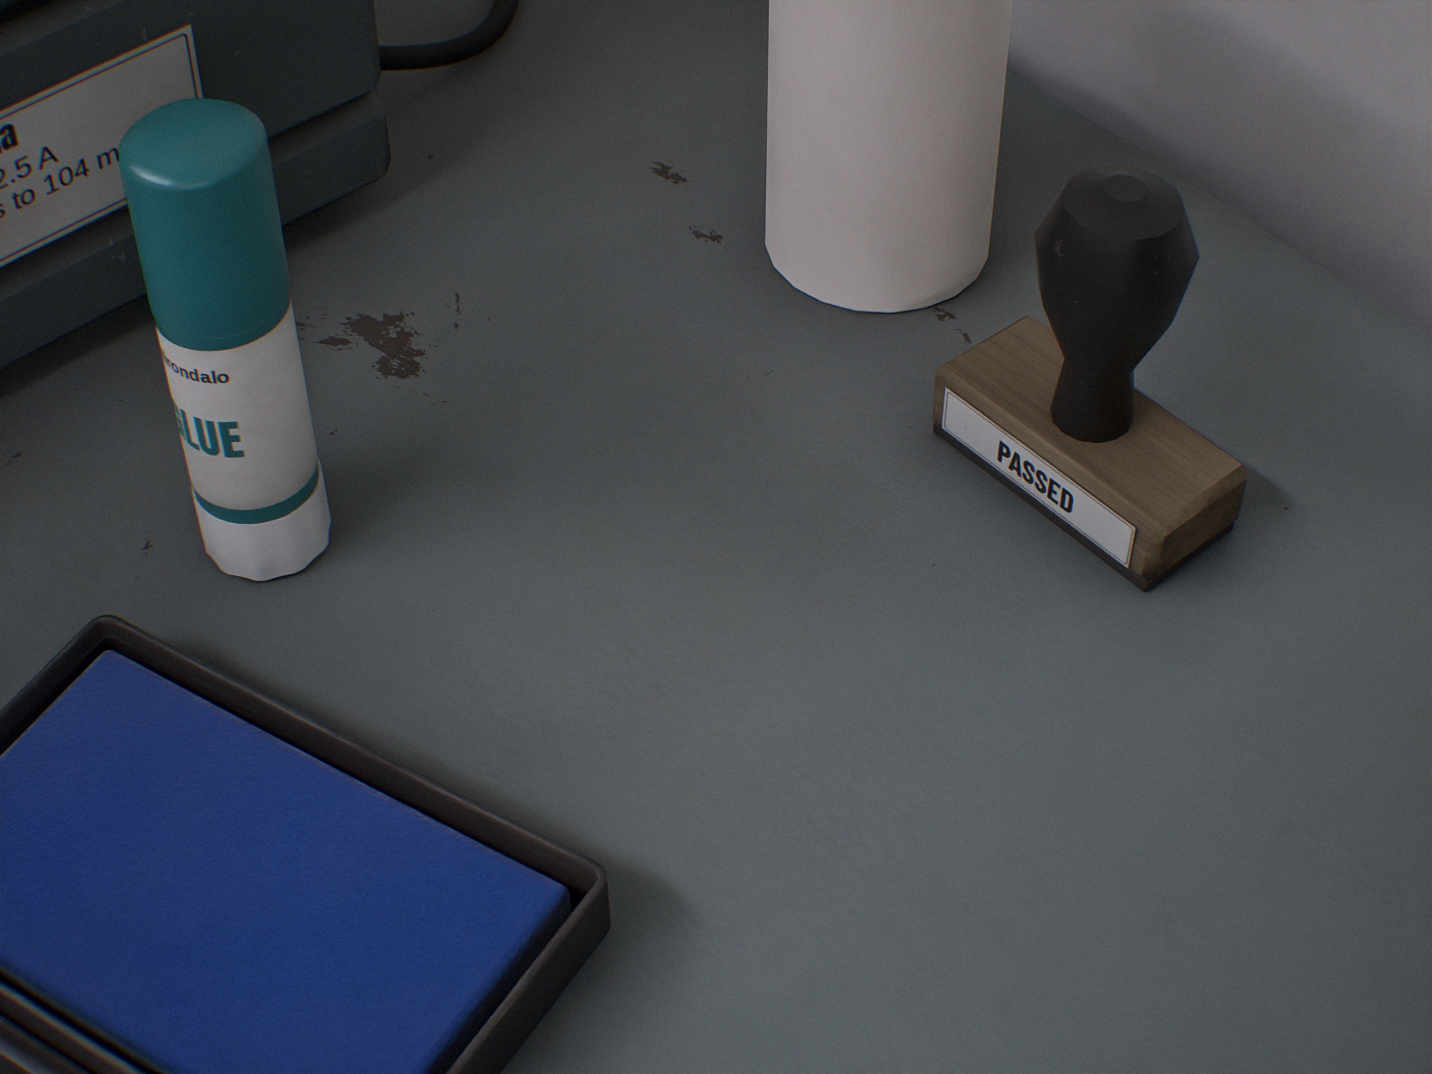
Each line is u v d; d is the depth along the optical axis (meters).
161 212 0.355
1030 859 0.376
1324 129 0.504
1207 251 0.490
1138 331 0.395
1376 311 0.477
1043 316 0.474
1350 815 0.382
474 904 0.352
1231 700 0.401
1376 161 0.496
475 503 0.434
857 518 0.432
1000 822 0.382
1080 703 0.400
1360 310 0.477
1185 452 0.420
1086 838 0.379
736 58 0.541
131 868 0.356
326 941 0.347
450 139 0.518
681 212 0.498
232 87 0.448
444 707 0.399
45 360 0.464
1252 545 0.428
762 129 0.520
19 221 0.429
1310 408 0.455
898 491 0.437
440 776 0.388
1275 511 0.434
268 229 0.368
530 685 0.403
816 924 0.367
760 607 0.416
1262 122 0.519
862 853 0.377
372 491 0.437
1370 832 0.379
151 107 0.436
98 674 0.385
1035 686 0.403
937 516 0.433
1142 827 0.381
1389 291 0.513
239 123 0.360
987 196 0.468
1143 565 0.413
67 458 0.443
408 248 0.489
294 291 0.479
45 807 0.364
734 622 0.413
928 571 0.423
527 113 0.525
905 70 0.428
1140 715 0.398
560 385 0.458
